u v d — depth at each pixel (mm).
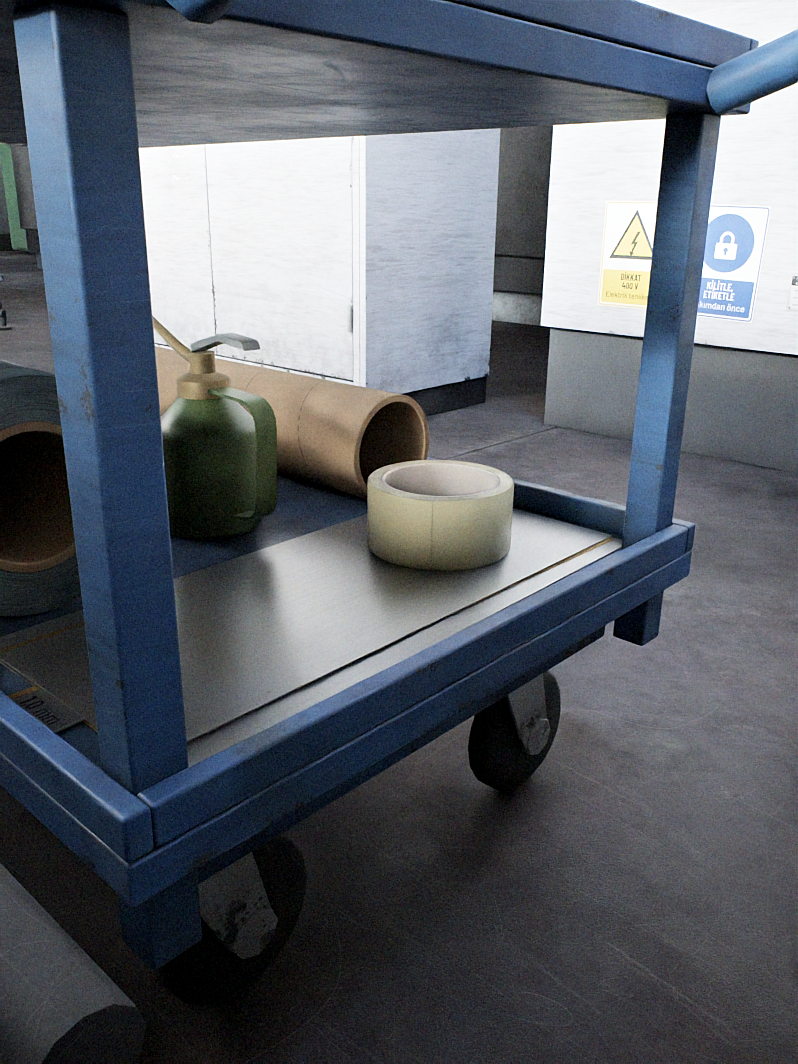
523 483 717
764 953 551
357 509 714
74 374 291
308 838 646
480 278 1951
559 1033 496
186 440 620
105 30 261
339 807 680
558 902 590
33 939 228
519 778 691
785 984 529
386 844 641
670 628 975
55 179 270
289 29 294
